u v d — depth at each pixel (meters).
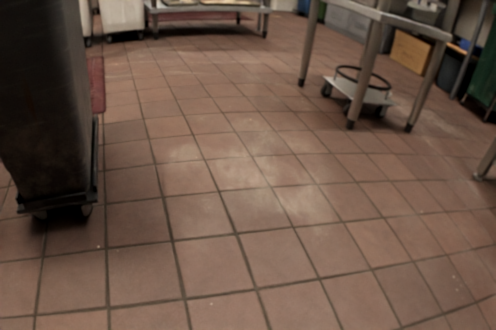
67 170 0.655
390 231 0.663
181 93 1.242
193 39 1.885
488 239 0.596
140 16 1.765
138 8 1.715
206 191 0.814
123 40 2.003
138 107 1.180
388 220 0.687
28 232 0.785
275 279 0.621
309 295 0.586
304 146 0.924
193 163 0.899
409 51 1.537
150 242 0.721
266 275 0.630
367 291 0.570
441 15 1.173
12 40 0.416
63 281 0.675
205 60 1.538
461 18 1.125
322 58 1.593
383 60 1.687
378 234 0.662
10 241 0.773
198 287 0.632
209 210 0.767
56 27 0.416
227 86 1.269
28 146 0.591
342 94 1.206
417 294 0.542
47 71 0.470
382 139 0.945
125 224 0.765
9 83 0.477
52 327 0.607
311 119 1.043
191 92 1.242
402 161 0.850
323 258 0.639
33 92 0.499
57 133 0.575
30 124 0.551
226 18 2.413
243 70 1.409
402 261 0.602
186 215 0.764
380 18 0.631
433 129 1.004
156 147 0.974
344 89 1.038
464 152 0.887
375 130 0.986
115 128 1.084
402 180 0.789
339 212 0.723
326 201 0.752
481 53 0.921
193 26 2.202
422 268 0.581
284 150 0.913
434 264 0.581
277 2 2.851
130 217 0.778
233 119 1.062
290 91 1.223
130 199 0.823
